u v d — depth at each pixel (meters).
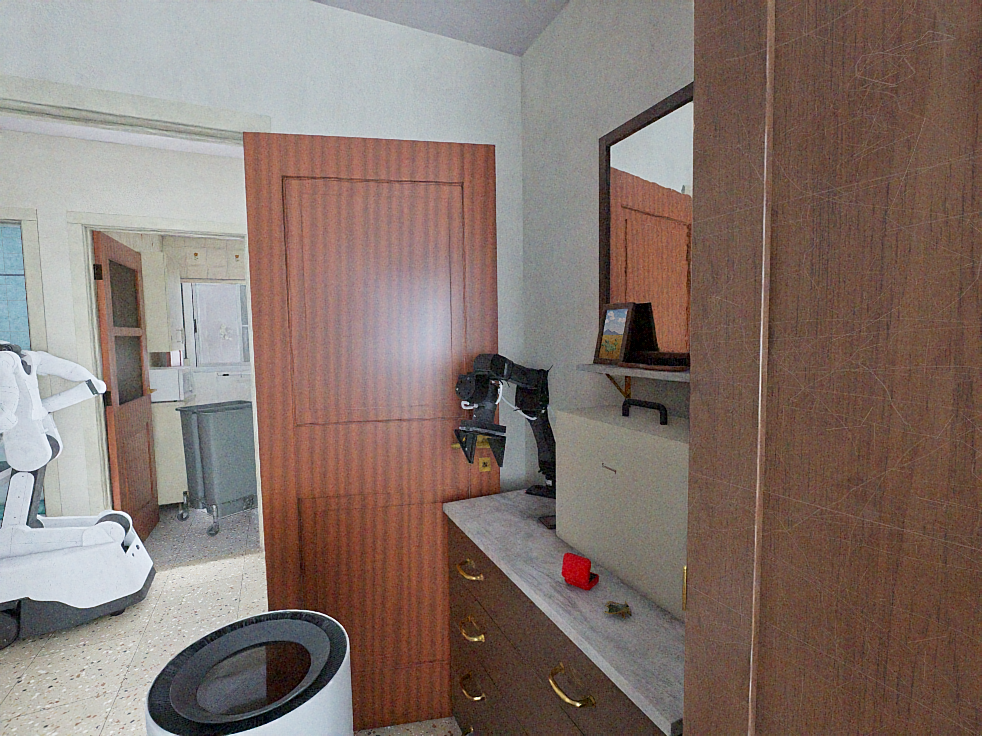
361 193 1.500
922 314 0.279
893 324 0.293
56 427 2.541
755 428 0.373
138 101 1.331
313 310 1.494
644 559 0.946
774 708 0.376
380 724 1.624
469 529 1.296
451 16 1.605
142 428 3.273
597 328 1.491
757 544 0.378
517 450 1.951
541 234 1.770
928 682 0.283
